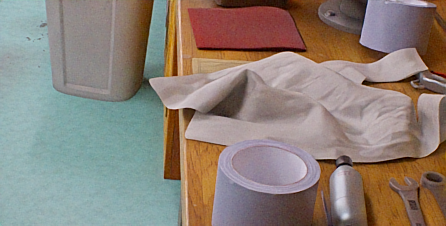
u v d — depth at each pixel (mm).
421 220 931
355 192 914
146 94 3044
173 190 2514
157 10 3772
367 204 960
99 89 2952
